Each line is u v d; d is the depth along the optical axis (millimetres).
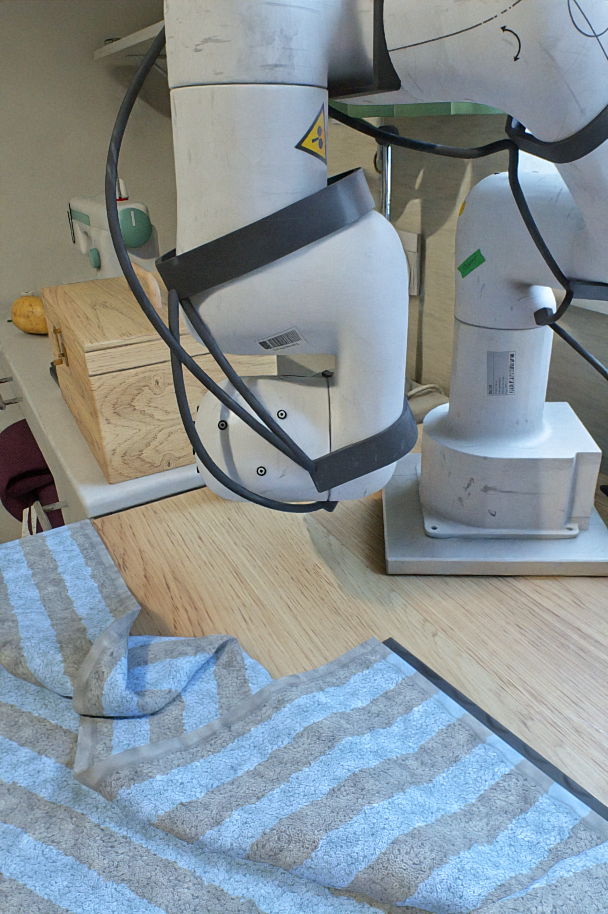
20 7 1287
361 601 527
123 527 637
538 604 514
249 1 283
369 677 445
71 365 781
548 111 305
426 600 525
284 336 351
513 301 504
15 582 559
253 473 372
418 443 771
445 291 899
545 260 431
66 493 930
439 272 900
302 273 332
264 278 332
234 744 392
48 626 483
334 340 355
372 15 319
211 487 388
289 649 483
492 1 276
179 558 589
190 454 763
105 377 683
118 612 505
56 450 820
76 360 730
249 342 356
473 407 550
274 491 382
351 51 333
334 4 310
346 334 348
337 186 327
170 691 429
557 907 279
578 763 386
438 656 470
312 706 410
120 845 345
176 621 515
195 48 296
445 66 309
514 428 548
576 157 325
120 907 316
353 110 686
